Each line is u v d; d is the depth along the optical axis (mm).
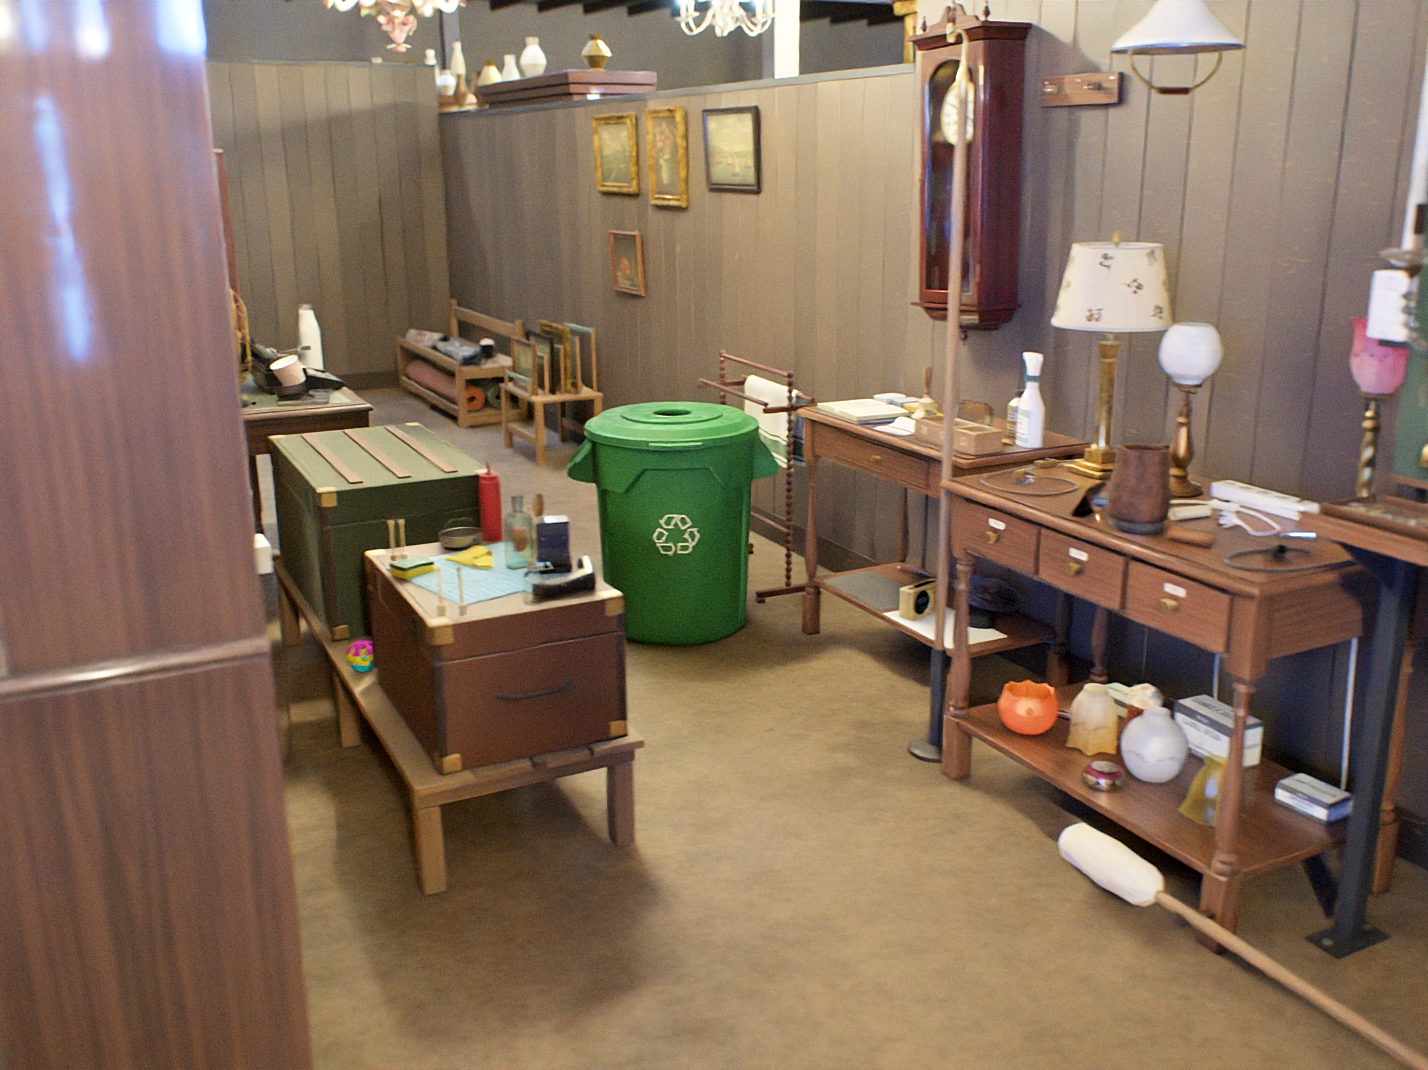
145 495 1842
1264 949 2702
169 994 2013
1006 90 3813
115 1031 1989
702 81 17346
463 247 9032
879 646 4387
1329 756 3189
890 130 4450
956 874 2993
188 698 1917
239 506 1903
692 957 2690
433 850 2905
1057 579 2952
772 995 2566
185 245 1787
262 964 2070
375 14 5740
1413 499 2450
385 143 9017
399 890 2945
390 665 3200
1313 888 2924
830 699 3962
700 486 4243
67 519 1804
